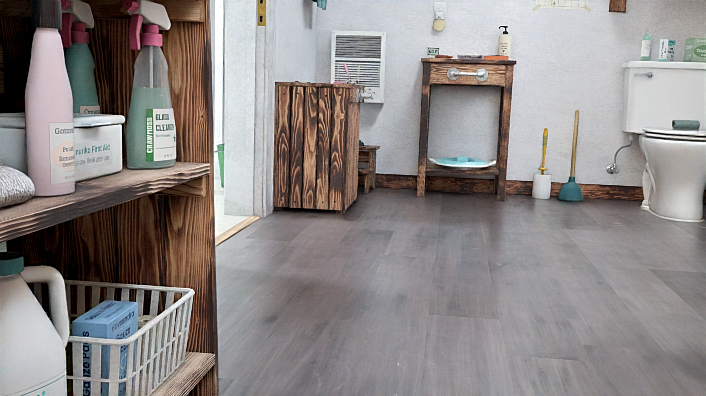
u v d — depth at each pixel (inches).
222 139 173.97
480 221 130.31
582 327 72.11
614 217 139.97
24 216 26.93
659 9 157.54
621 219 137.92
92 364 37.98
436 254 102.38
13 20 47.75
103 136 38.06
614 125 162.16
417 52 165.62
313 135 130.79
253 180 125.71
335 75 168.60
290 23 140.64
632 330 71.75
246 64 123.41
